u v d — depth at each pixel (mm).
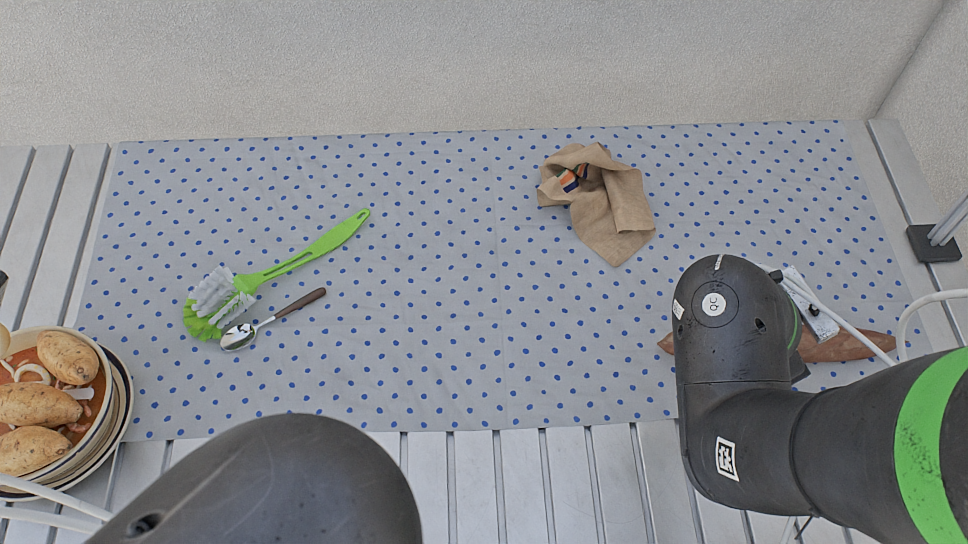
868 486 413
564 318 1050
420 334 1035
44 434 831
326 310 1052
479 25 1375
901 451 383
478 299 1065
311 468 247
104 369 917
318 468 247
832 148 1224
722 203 1161
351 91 1495
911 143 1502
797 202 1164
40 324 1035
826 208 1159
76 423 899
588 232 1125
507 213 1145
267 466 247
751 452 582
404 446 964
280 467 246
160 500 249
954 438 347
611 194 1131
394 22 1360
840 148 1224
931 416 368
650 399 989
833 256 1113
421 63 1444
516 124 1597
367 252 1104
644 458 948
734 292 691
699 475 682
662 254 1110
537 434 963
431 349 1023
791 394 593
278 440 254
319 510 241
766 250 1116
